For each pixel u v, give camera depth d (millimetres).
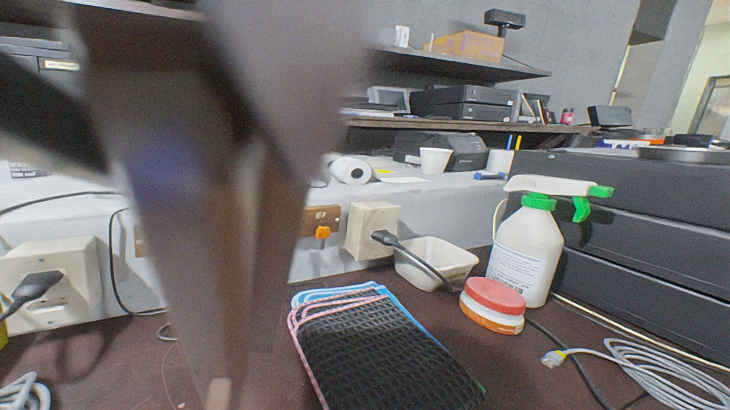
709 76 2824
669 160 325
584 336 301
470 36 949
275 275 105
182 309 53
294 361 258
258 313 127
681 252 280
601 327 315
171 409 212
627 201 322
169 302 51
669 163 293
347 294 342
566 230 369
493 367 258
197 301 51
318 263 406
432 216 471
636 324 313
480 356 270
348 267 429
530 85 1422
